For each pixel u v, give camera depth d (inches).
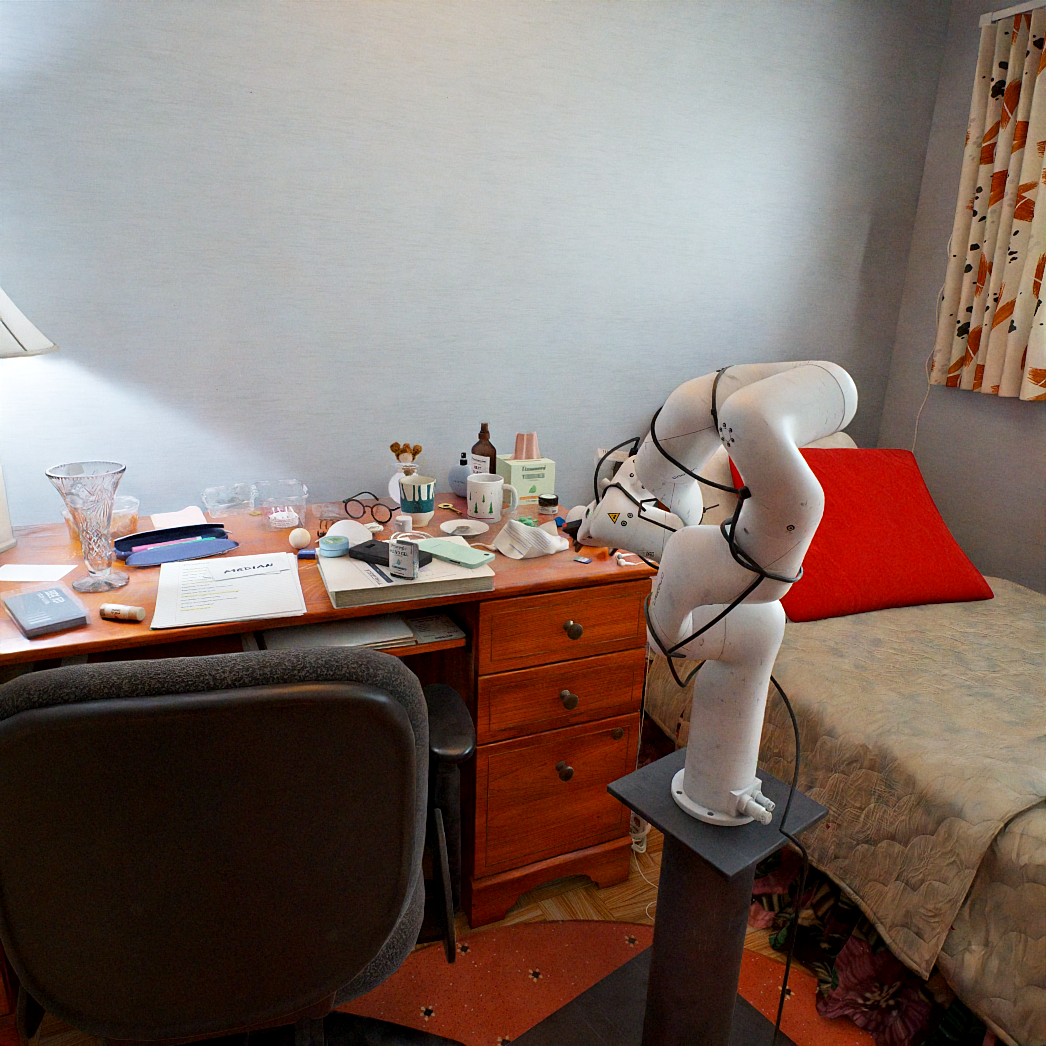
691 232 83.65
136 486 68.38
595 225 78.95
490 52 70.13
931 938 47.83
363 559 53.66
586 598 57.12
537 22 71.04
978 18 86.26
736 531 35.48
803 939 60.27
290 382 71.19
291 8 62.95
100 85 59.32
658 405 88.20
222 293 66.82
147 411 67.05
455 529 62.61
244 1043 33.27
